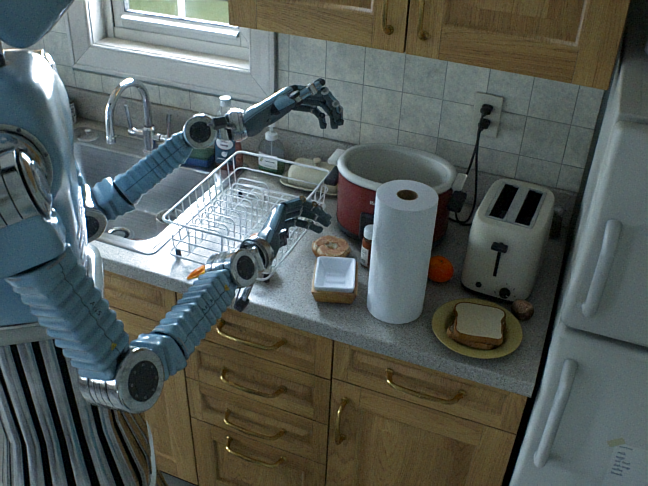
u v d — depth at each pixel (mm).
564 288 1449
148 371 979
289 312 1510
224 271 1161
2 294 987
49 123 898
